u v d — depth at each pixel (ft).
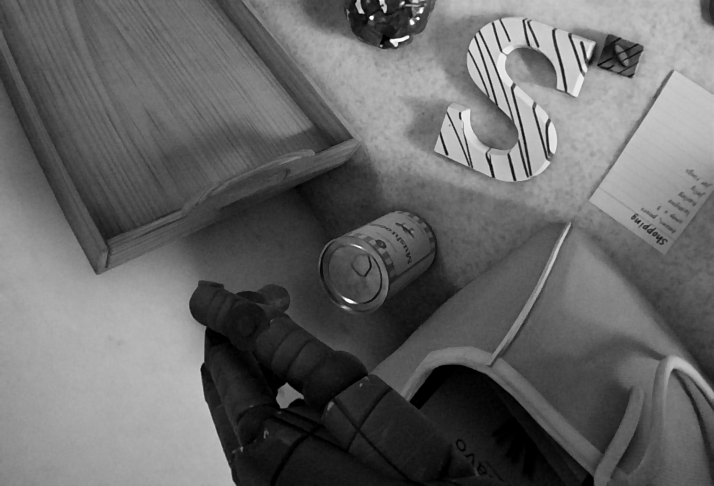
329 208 2.058
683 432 0.969
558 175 1.576
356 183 1.979
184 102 1.822
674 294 1.401
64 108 1.588
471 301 1.421
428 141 1.805
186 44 2.005
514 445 1.238
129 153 1.597
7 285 1.152
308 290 1.791
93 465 0.987
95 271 1.328
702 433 1.025
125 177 1.539
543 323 1.009
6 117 1.483
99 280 1.332
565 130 1.552
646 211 1.431
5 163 1.378
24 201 1.341
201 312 0.510
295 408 0.439
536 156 1.558
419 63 1.796
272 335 0.473
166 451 1.114
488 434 1.217
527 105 1.559
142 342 1.286
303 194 2.122
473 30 1.679
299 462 0.390
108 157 1.555
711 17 1.277
